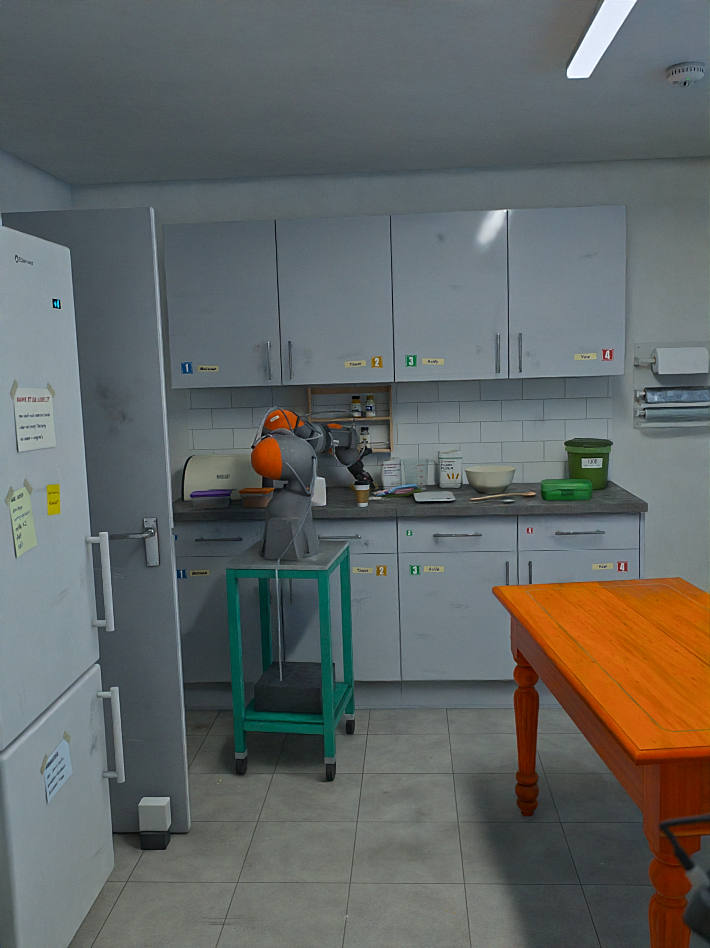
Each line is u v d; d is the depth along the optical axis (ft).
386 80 8.816
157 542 8.688
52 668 6.995
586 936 7.332
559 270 11.977
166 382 13.602
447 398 13.347
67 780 7.243
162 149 11.309
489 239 11.978
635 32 7.724
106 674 8.932
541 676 8.000
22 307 6.607
